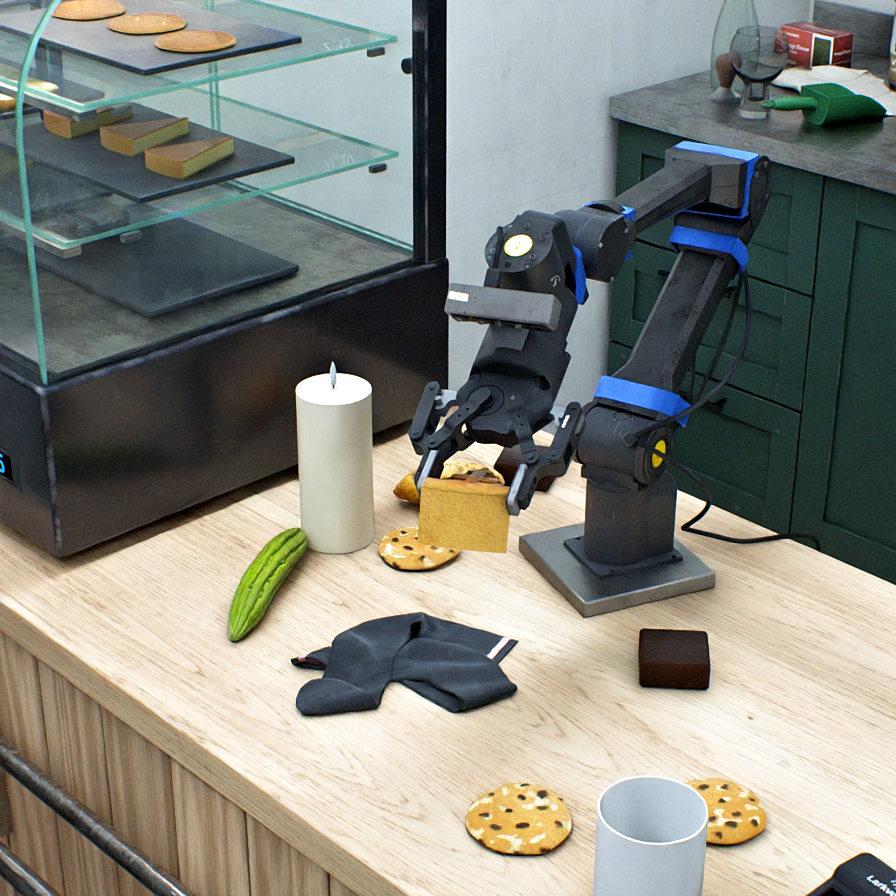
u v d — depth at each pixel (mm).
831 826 1428
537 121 3303
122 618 1708
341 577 1778
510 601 1738
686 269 1771
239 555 1817
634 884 1272
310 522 1813
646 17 3421
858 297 3153
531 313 1422
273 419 1915
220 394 1851
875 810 1447
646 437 1689
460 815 1440
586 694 1595
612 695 1594
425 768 1497
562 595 1749
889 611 1723
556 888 1361
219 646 1664
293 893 1508
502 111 3230
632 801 1331
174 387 1805
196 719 1559
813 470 3340
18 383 1723
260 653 1654
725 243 1756
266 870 1531
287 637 1679
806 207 3166
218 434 1867
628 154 3436
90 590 1754
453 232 3244
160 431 1811
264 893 1546
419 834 1419
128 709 1607
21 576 1778
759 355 3361
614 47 3385
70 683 1702
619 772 1492
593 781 1481
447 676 1608
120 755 1671
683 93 3411
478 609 1725
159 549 1828
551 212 3414
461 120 3165
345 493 1789
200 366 1820
